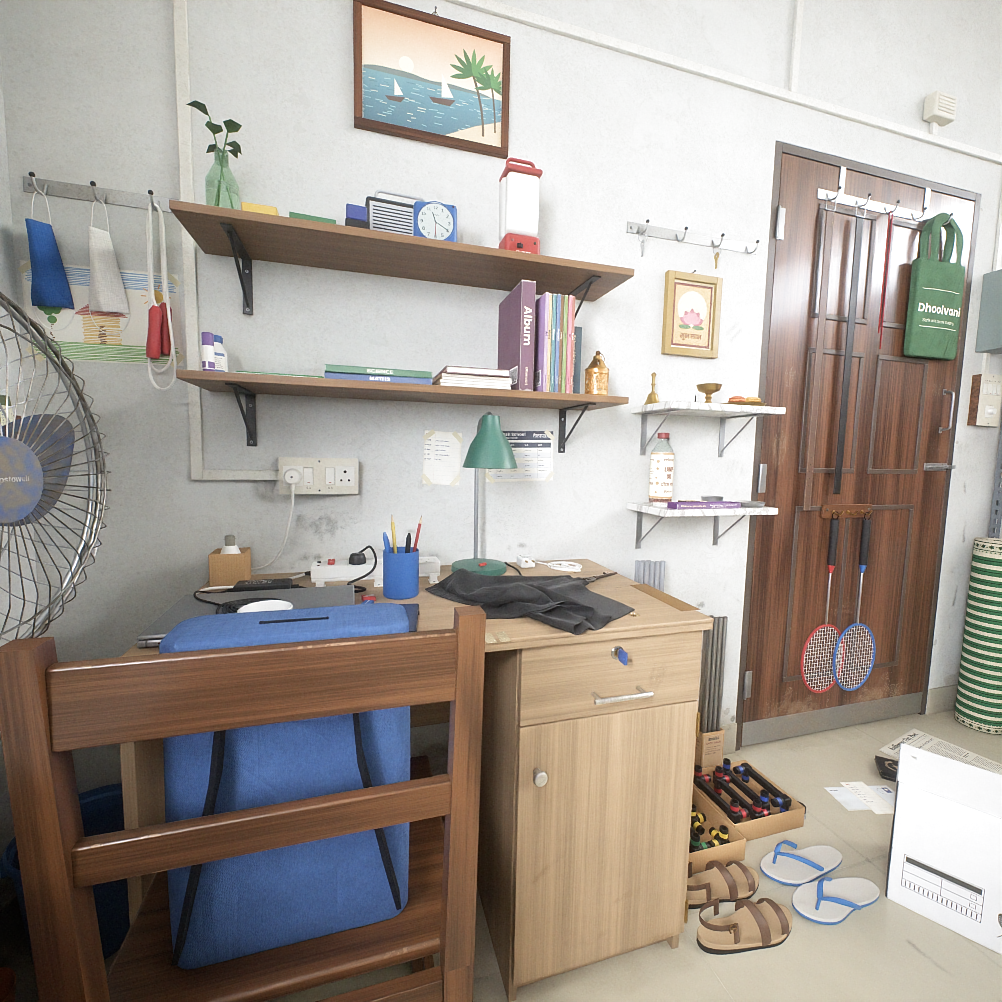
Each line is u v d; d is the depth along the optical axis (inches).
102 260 40.34
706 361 60.68
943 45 66.93
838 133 63.22
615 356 56.98
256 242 41.39
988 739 72.39
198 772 21.18
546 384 46.22
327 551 49.66
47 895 16.59
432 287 50.20
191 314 43.84
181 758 20.96
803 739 71.40
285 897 22.75
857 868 48.98
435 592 41.89
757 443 64.18
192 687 16.96
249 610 29.70
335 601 36.39
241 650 17.44
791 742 70.57
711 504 54.09
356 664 18.54
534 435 54.94
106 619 44.59
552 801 34.96
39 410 41.68
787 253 62.73
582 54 52.43
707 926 40.32
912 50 65.45
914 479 73.36
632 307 57.02
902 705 77.38
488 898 41.85
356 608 25.45
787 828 53.68
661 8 54.54
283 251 43.16
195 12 42.20
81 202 41.16
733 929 40.07
